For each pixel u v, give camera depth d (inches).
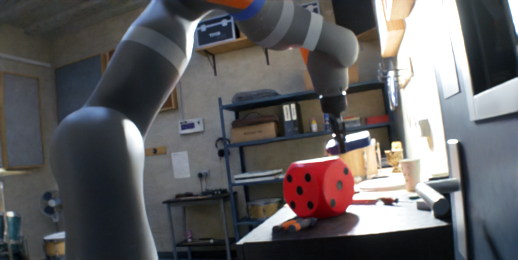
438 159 56.44
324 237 30.94
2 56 156.85
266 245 32.44
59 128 22.02
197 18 30.34
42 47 185.55
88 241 21.09
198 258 162.46
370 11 127.81
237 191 157.46
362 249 29.97
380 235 29.55
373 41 141.01
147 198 170.80
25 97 167.79
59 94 183.77
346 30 35.46
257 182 135.22
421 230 28.56
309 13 33.70
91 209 20.81
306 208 39.63
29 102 170.09
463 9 14.06
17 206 158.73
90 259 21.23
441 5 16.33
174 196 166.46
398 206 39.40
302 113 149.40
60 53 188.76
